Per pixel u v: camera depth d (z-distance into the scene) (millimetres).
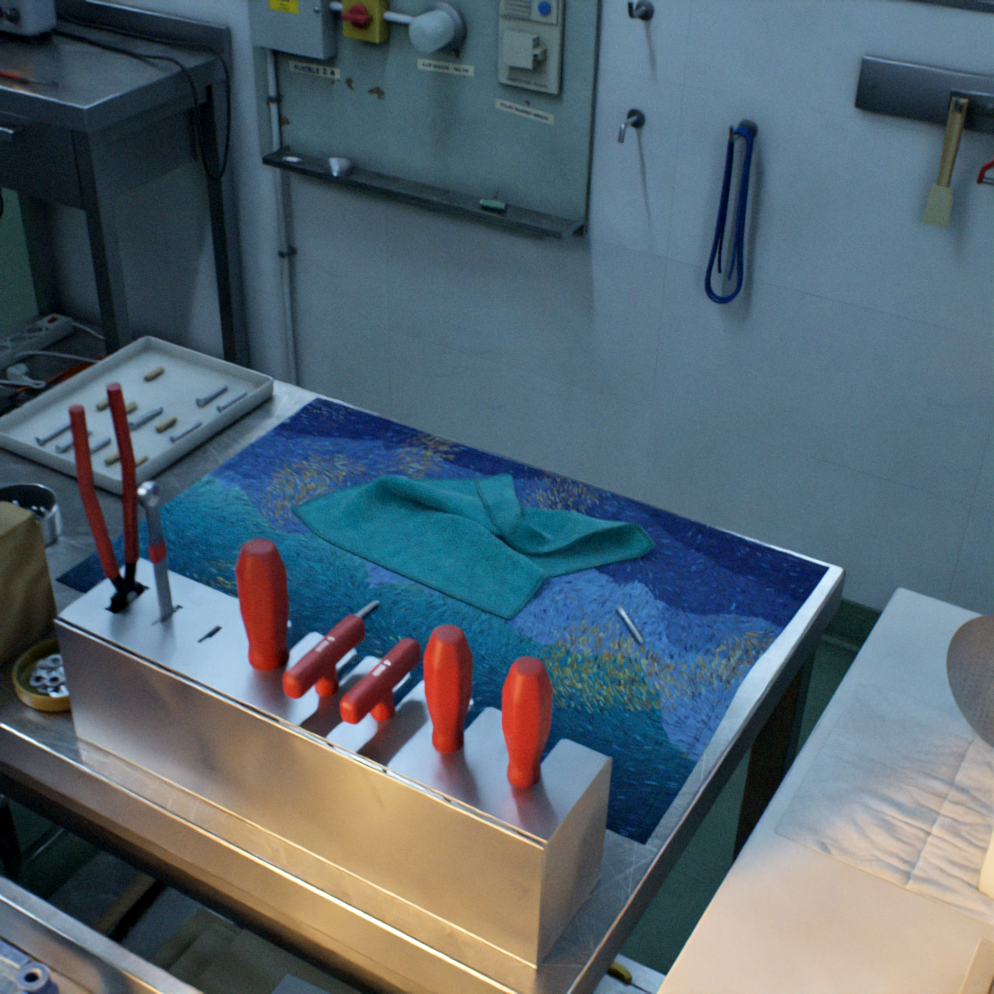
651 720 1203
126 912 1894
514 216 2549
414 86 2582
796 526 2616
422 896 1023
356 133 2705
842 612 2651
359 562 1385
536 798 955
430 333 2865
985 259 2189
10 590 1233
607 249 2545
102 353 3258
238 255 3016
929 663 1270
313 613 1318
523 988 979
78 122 2518
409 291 2840
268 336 3119
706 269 2457
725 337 2503
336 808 1027
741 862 1075
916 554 2509
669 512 1465
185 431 1568
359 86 2648
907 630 1309
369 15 2517
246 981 1720
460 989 1009
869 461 2469
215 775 1094
